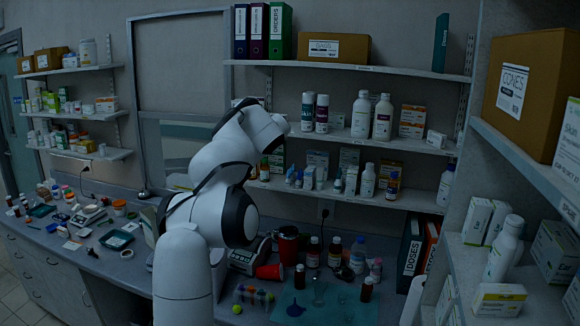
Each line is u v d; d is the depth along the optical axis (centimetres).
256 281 127.8
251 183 132.7
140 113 157.8
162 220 55.9
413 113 115.6
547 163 30.2
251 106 87.2
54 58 148.5
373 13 112.6
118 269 126.4
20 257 157.6
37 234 142.4
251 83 137.4
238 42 113.8
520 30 48.0
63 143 166.2
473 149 59.1
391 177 117.7
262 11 106.6
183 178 201.2
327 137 116.0
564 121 26.4
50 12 155.3
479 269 53.7
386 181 128.8
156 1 134.5
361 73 122.7
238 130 71.9
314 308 114.1
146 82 152.8
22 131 220.5
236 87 140.0
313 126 125.2
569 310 39.6
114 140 174.2
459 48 107.9
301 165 145.2
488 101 50.7
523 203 59.5
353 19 115.6
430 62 113.3
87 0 144.7
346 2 113.7
